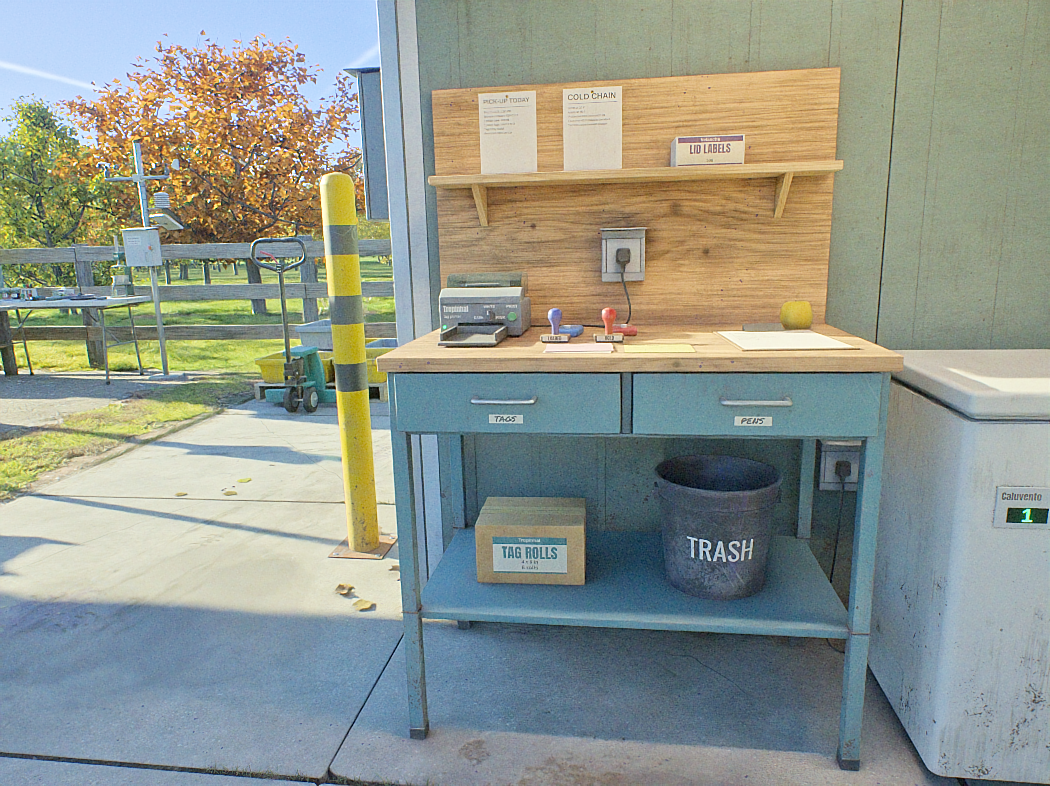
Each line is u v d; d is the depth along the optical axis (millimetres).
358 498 2679
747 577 1636
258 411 5180
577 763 1596
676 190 1869
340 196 2457
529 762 1602
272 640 2131
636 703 1798
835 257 1878
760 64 1807
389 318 10891
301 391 5087
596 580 1756
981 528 1364
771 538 1976
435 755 1632
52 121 13132
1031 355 1674
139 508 3265
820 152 1803
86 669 2006
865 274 1877
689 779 1540
